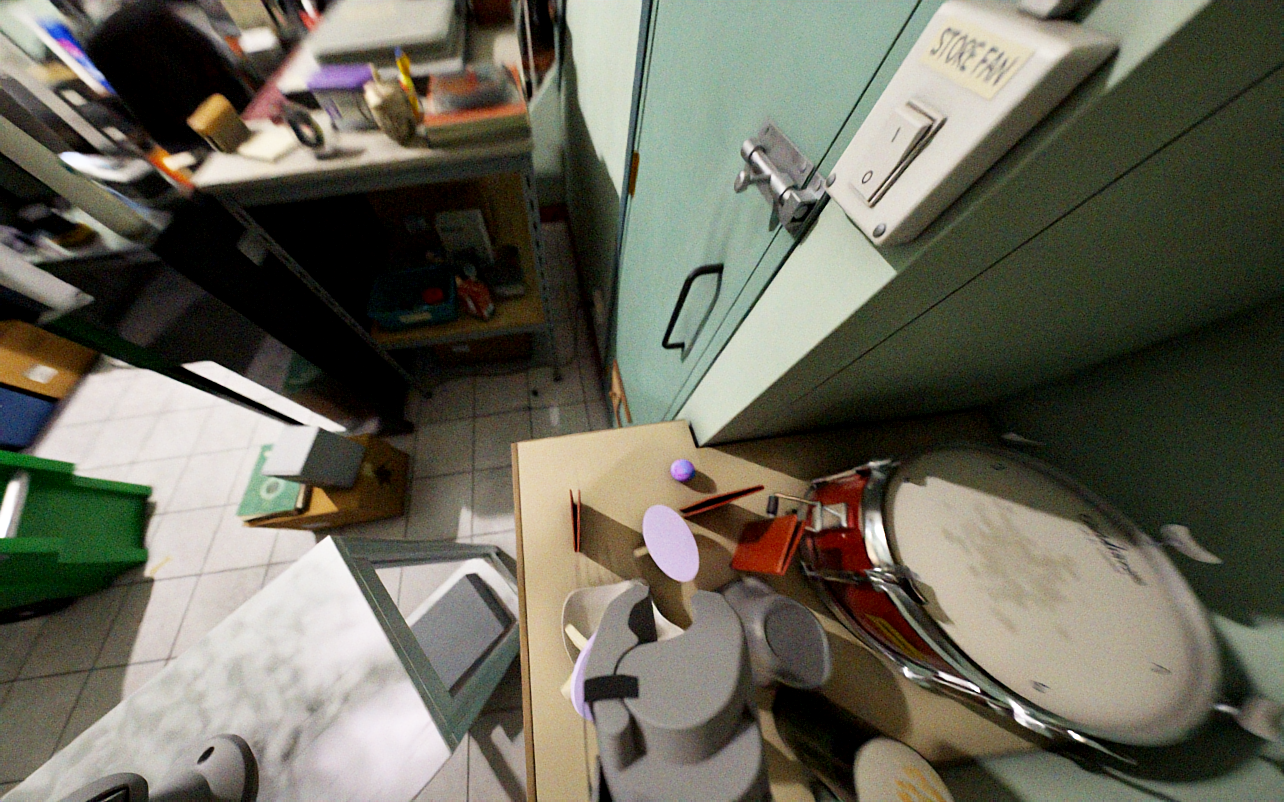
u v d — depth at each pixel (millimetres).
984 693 261
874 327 221
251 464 1367
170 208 588
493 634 823
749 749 95
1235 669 306
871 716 318
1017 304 218
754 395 317
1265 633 290
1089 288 211
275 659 343
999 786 272
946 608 262
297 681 333
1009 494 300
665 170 451
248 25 977
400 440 1383
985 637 252
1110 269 195
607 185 823
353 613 359
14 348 1451
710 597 179
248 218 675
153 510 1293
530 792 305
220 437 1438
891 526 293
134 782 243
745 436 448
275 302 785
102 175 548
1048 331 263
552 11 1189
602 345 1291
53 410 1544
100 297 612
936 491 305
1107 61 103
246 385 1570
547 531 416
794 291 248
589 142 983
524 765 888
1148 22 96
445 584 984
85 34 586
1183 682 234
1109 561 271
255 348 793
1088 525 285
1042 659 244
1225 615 307
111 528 1174
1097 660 242
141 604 1132
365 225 1456
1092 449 372
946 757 302
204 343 755
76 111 1603
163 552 1213
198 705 328
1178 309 257
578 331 1619
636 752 99
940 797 206
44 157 456
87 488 1156
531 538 413
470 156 618
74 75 1502
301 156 629
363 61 701
